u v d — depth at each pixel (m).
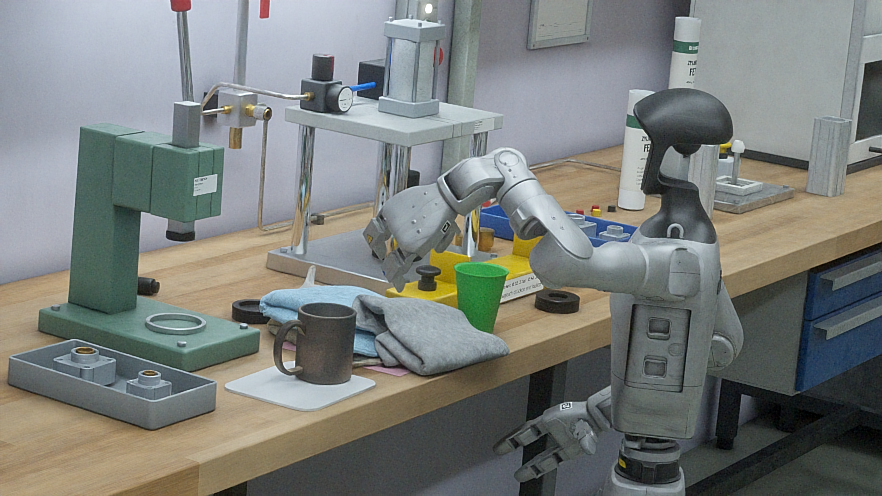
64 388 2.794
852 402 5.662
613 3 4.794
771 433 5.794
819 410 5.456
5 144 3.297
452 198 2.754
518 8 4.463
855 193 4.600
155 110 3.573
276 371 3.000
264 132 3.730
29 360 2.880
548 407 3.424
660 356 2.932
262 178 3.749
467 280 3.223
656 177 2.931
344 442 2.880
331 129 3.462
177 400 2.749
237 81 3.636
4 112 3.282
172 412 2.745
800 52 4.782
